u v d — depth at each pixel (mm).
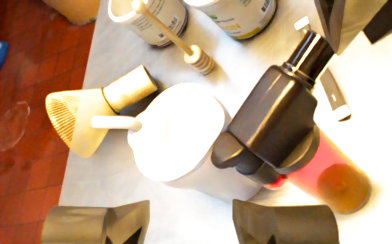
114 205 465
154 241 414
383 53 353
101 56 591
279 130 230
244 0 405
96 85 571
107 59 580
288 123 231
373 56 357
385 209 306
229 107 425
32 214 2020
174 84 484
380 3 136
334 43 168
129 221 178
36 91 2445
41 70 2506
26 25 2861
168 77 495
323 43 222
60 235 143
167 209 420
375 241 302
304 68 225
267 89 230
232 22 423
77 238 143
